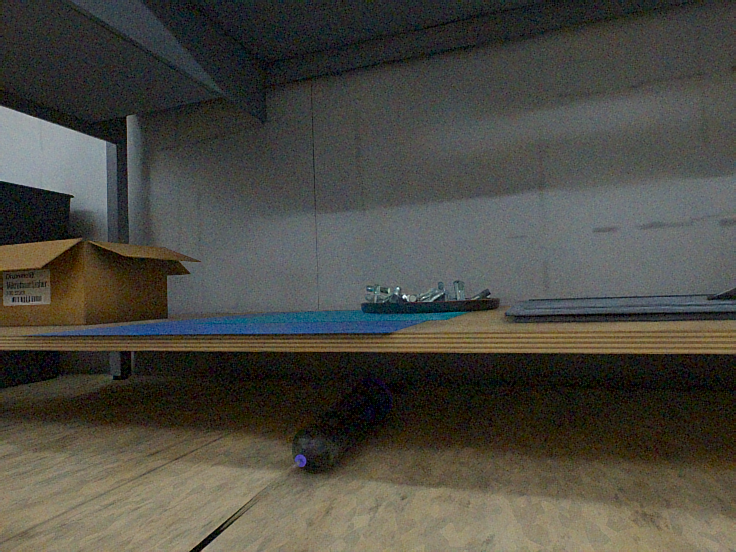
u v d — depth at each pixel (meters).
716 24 0.962
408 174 1.165
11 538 0.450
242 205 1.317
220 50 1.035
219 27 1.036
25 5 0.733
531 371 1.063
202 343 0.535
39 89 1.019
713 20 0.964
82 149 1.516
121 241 1.367
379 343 0.467
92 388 1.229
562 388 1.022
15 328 0.824
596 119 1.031
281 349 0.502
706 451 0.612
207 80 0.988
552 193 1.057
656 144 0.993
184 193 1.382
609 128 1.022
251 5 0.970
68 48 0.860
